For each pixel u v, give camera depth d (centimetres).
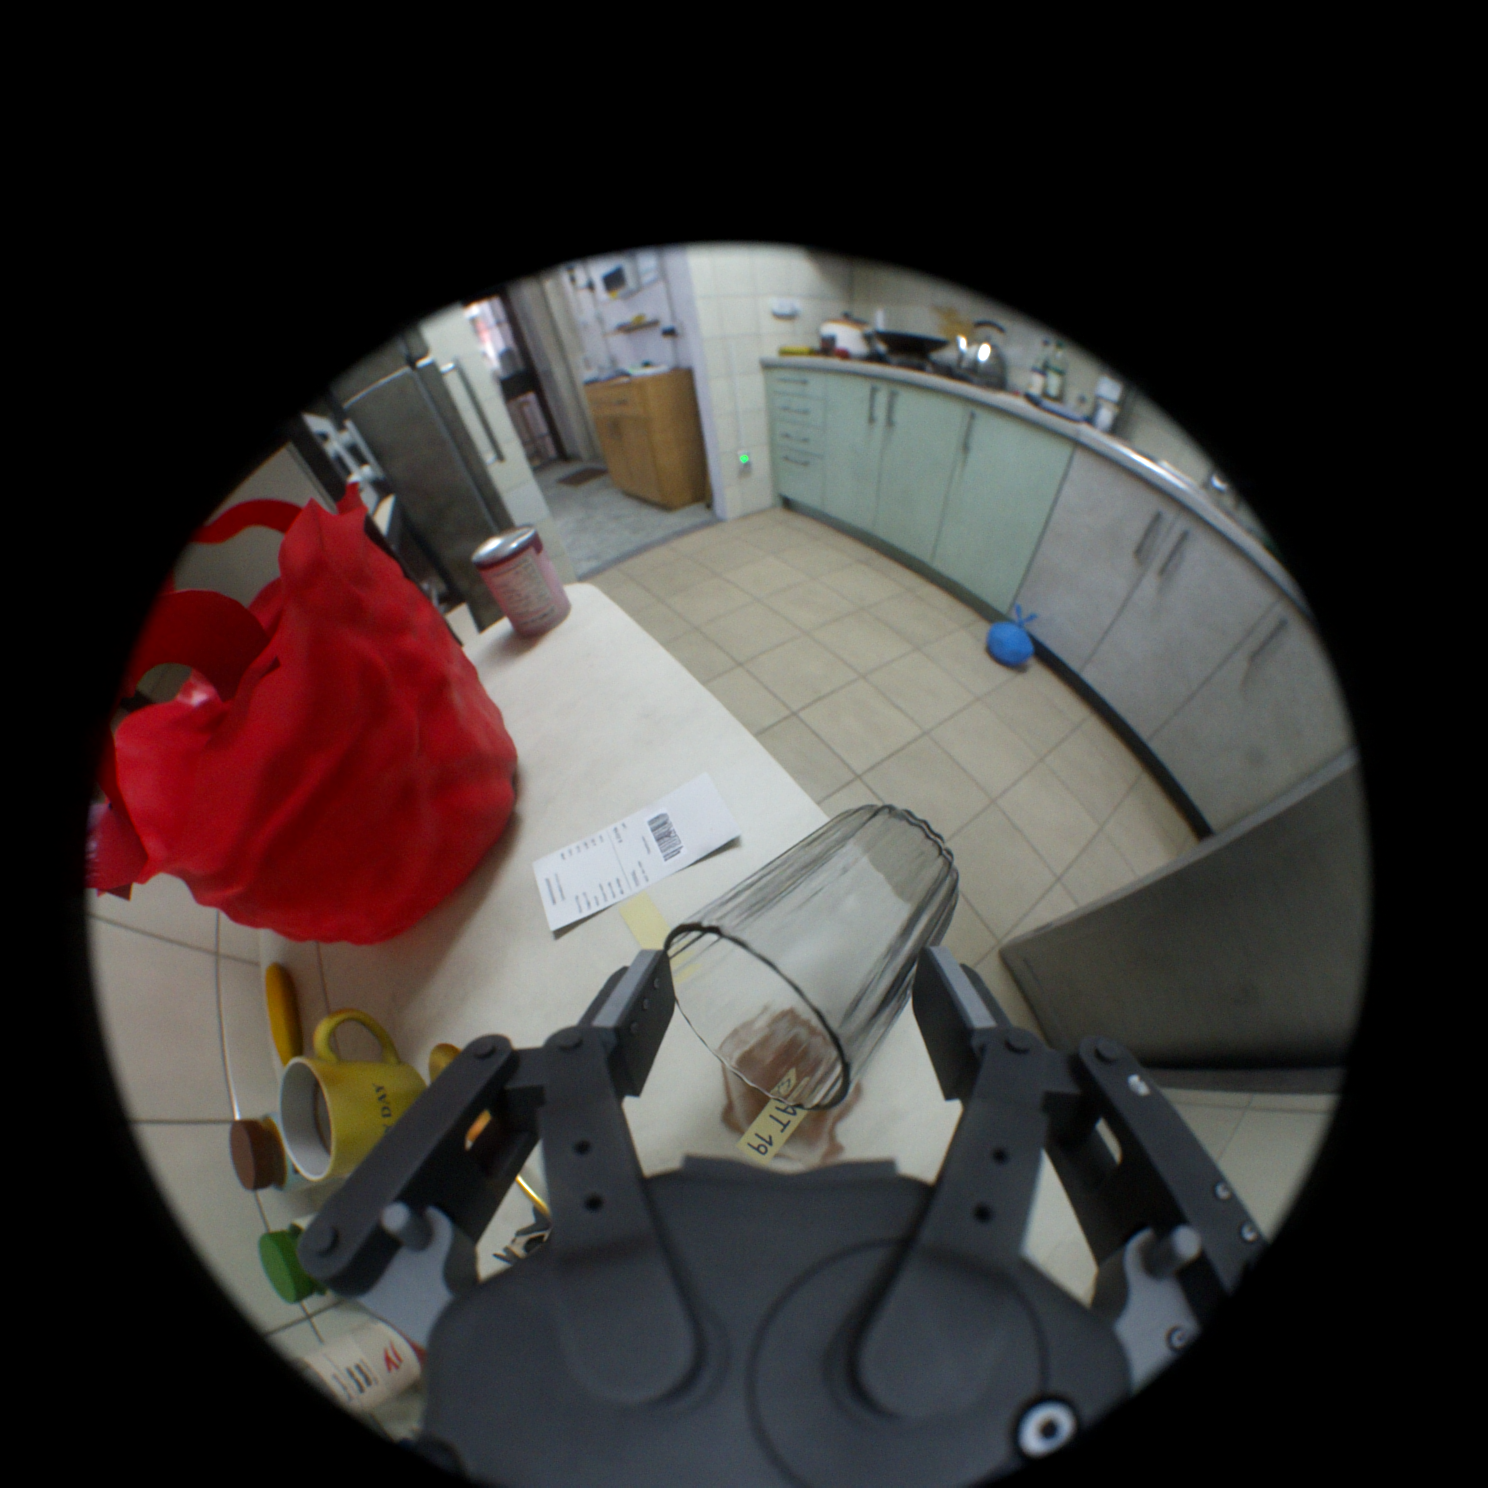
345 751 15.3
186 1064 15.4
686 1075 23.2
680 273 46.8
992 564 105.8
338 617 11.9
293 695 11.2
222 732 8.0
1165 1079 42.5
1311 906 17.0
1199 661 60.8
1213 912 32.1
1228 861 27.6
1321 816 13.8
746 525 166.9
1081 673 104.1
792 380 92.4
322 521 8.5
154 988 14.6
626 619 37.0
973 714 114.9
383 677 15.1
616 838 28.6
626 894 27.2
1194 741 75.8
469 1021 25.5
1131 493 46.7
